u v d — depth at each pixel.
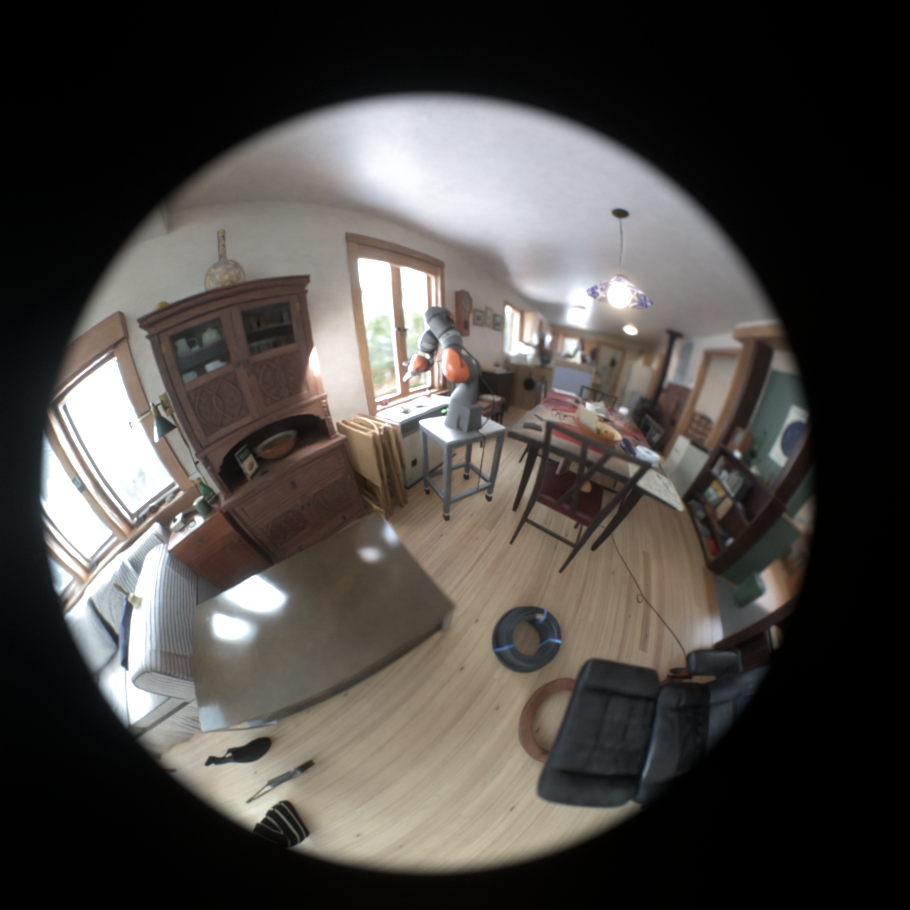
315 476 1.072
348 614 0.573
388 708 0.544
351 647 0.482
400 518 1.508
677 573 0.742
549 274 1.508
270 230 0.350
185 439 0.598
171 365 0.289
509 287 2.365
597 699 0.264
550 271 1.416
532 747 0.313
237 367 0.536
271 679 0.338
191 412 0.441
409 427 1.479
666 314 0.981
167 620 0.269
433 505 1.606
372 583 0.674
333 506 1.277
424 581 0.680
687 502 1.190
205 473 0.763
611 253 0.595
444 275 1.440
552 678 0.577
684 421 1.575
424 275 1.422
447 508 1.375
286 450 0.933
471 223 0.794
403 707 0.552
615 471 0.661
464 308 1.796
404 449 1.538
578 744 0.170
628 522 1.251
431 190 0.431
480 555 1.218
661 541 1.009
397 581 0.681
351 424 1.211
